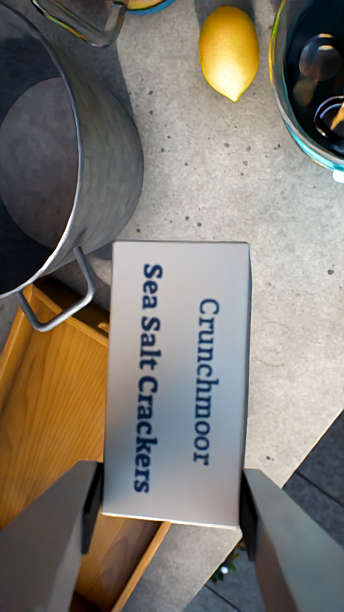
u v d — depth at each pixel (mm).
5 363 609
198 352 160
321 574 112
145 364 163
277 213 504
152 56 515
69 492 145
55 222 587
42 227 595
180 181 532
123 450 164
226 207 520
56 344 621
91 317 559
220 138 508
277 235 508
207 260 161
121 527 645
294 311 518
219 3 482
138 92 528
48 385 638
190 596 641
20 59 501
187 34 498
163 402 162
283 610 109
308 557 119
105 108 446
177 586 645
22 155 584
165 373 162
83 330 540
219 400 159
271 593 121
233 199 516
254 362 545
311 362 523
